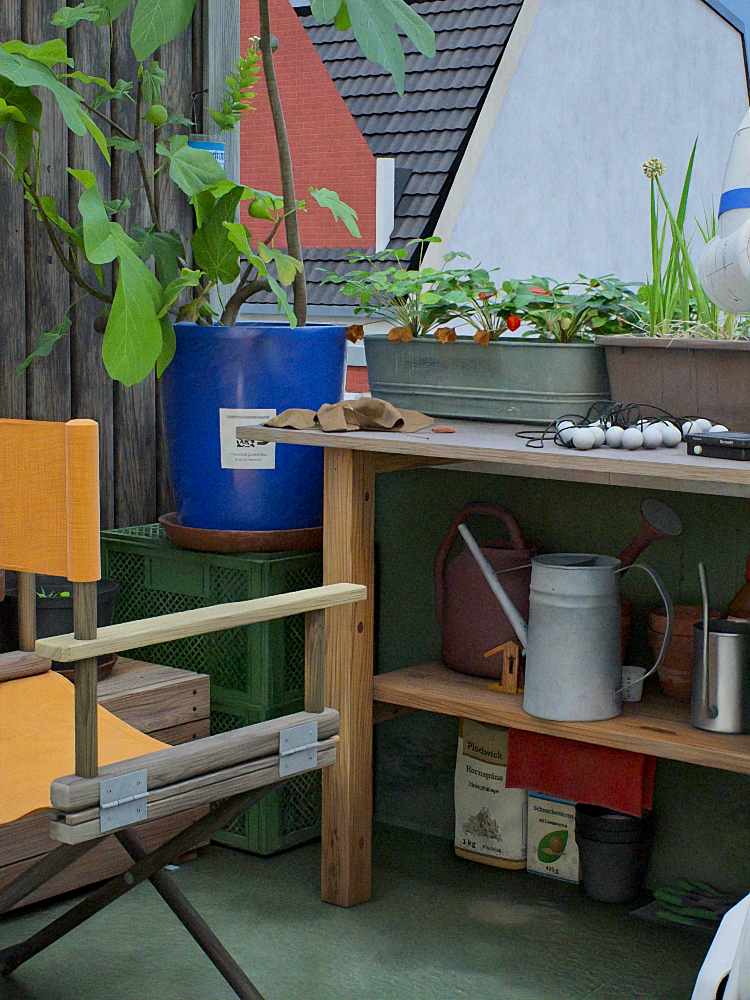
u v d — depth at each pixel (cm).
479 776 319.9
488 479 323.6
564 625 274.0
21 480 202.3
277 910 297.3
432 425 306.2
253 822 323.7
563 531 314.5
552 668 275.3
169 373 322.0
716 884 301.6
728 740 264.9
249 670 320.8
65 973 269.8
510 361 309.2
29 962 274.0
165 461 365.6
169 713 312.9
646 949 281.7
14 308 332.2
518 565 300.8
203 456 319.5
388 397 327.8
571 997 262.7
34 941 262.0
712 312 297.4
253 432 297.7
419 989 265.1
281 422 299.0
